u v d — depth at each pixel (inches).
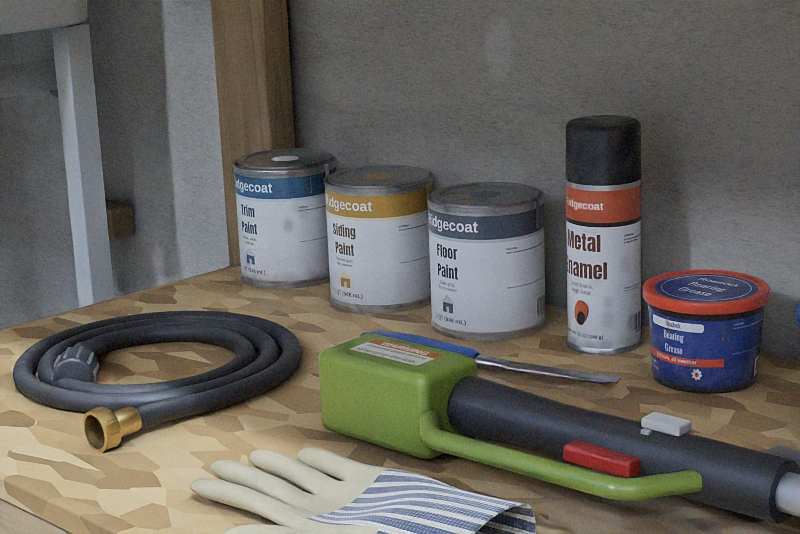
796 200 50.84
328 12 64.93
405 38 62.04
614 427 40.28
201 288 63.13
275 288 62.62
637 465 39.27
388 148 64.14
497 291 54.49
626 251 52.22
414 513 38.47
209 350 55.26
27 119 83.83
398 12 62.00
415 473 41.54
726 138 52.25
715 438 45.30
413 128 62.83
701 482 38.02
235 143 68.23
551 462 39.22
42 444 47.09
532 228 54.59
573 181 52.02
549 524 40.12
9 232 87.87
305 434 46.98
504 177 59.86
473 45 59.51
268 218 61.90
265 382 50.40
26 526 44.32
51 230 84.57
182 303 61.15
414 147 63.03
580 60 55.96
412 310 58.93
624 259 52.25
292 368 51.89
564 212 58.08
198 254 75.32
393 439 44.49
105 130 78.71
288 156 63.65
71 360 50.83
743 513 37.79
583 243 52.28
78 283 73.24
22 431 48.23
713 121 52.47
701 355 48.47
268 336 54.45
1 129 86.01
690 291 49.30
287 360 51.87
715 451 38.14
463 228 54.08
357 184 58.03
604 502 41.30
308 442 46.34
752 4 50.41
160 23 73.43
